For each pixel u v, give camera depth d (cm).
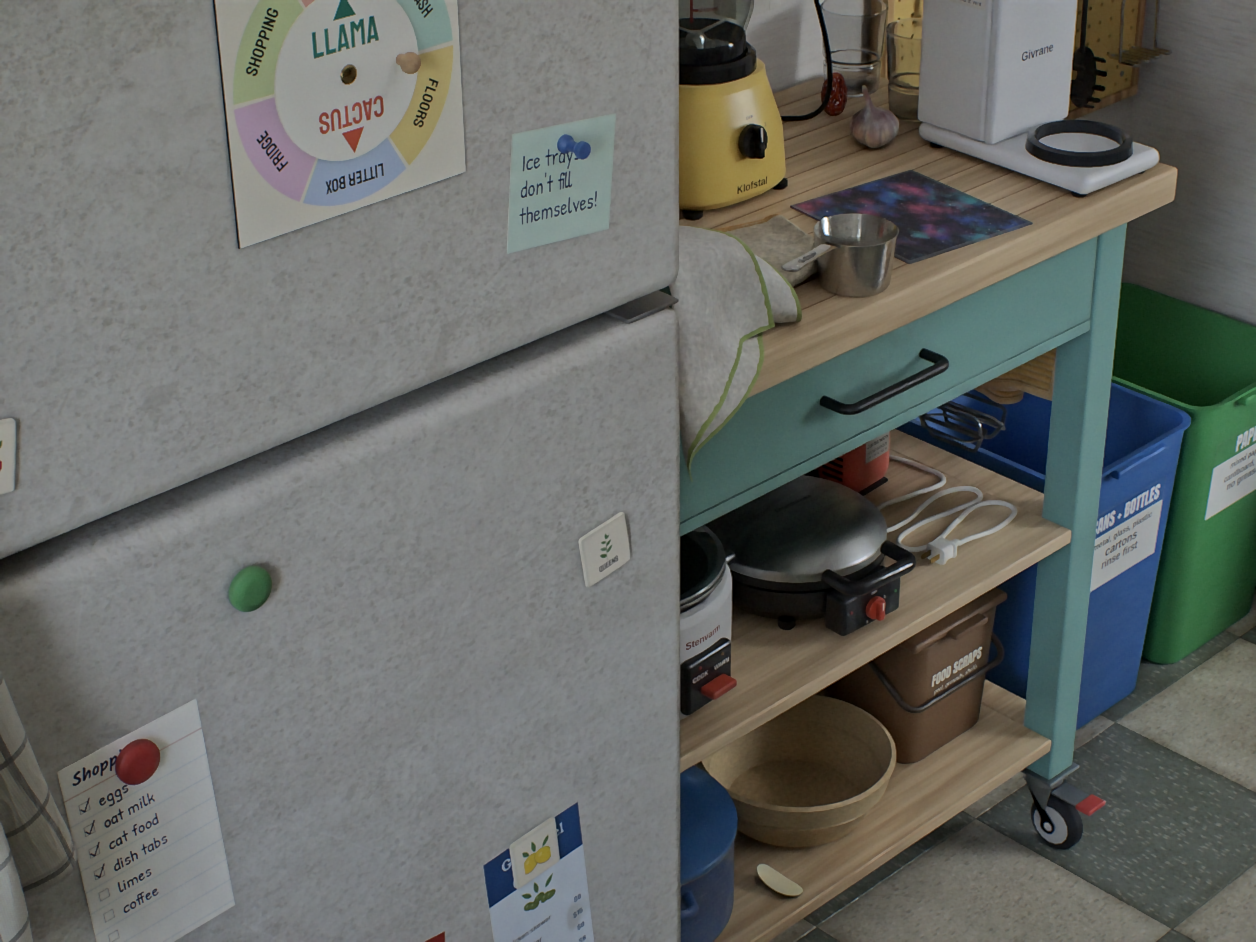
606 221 150.5
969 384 237.5
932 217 233.0
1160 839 287.6
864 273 214.7
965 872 282.5
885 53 279.0
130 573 132.7
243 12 124.3
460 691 156.8
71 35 117.5
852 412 218.1
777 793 267.3
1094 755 303.6
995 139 243.4
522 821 166.6
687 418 197.9
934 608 248.4
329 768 150.3
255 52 125.8
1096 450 260.0
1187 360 330.1
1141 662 323.0
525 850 167.4
